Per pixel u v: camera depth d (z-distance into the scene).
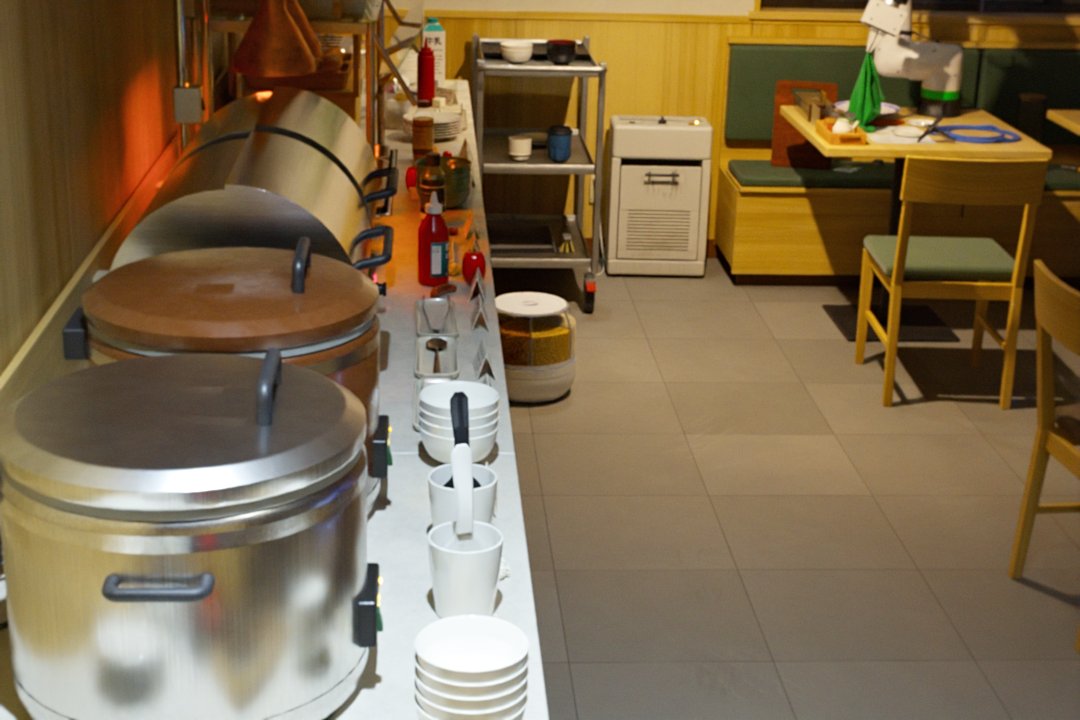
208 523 1.578
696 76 6.532
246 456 1.602
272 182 2.446
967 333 5.913
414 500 2.296
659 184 6.347
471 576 1.931
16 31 2.374
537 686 1.830
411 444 2.490
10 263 2.347
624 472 4.624
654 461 4.706
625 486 4.531
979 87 6.546
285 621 1.648
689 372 5.435
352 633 1.749
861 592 3.966
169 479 1.563
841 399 5.231
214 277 2.149
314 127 2.906
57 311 2.549
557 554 4.118
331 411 1.722
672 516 4.352
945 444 4.890
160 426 1.654
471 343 2.949
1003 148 5.440
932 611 3.883
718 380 5.369
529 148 6.004
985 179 4.893
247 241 2.415
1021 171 4.893
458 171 3.827
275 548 1.616
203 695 1.630
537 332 5.045
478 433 2.360
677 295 6.263
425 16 6.386
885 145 5.435
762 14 6.439
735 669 3.601
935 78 5.896
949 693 3.529
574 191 6.654
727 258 6.442
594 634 3.733
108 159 3.063
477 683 1.623
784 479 4.607
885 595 3.954
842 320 5.973
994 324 6.024
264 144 2.662
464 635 1.723
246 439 1.637
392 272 3.364
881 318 5.960
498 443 2.504
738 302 6.198
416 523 2.225
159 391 1.744
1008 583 4.033
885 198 6.284
